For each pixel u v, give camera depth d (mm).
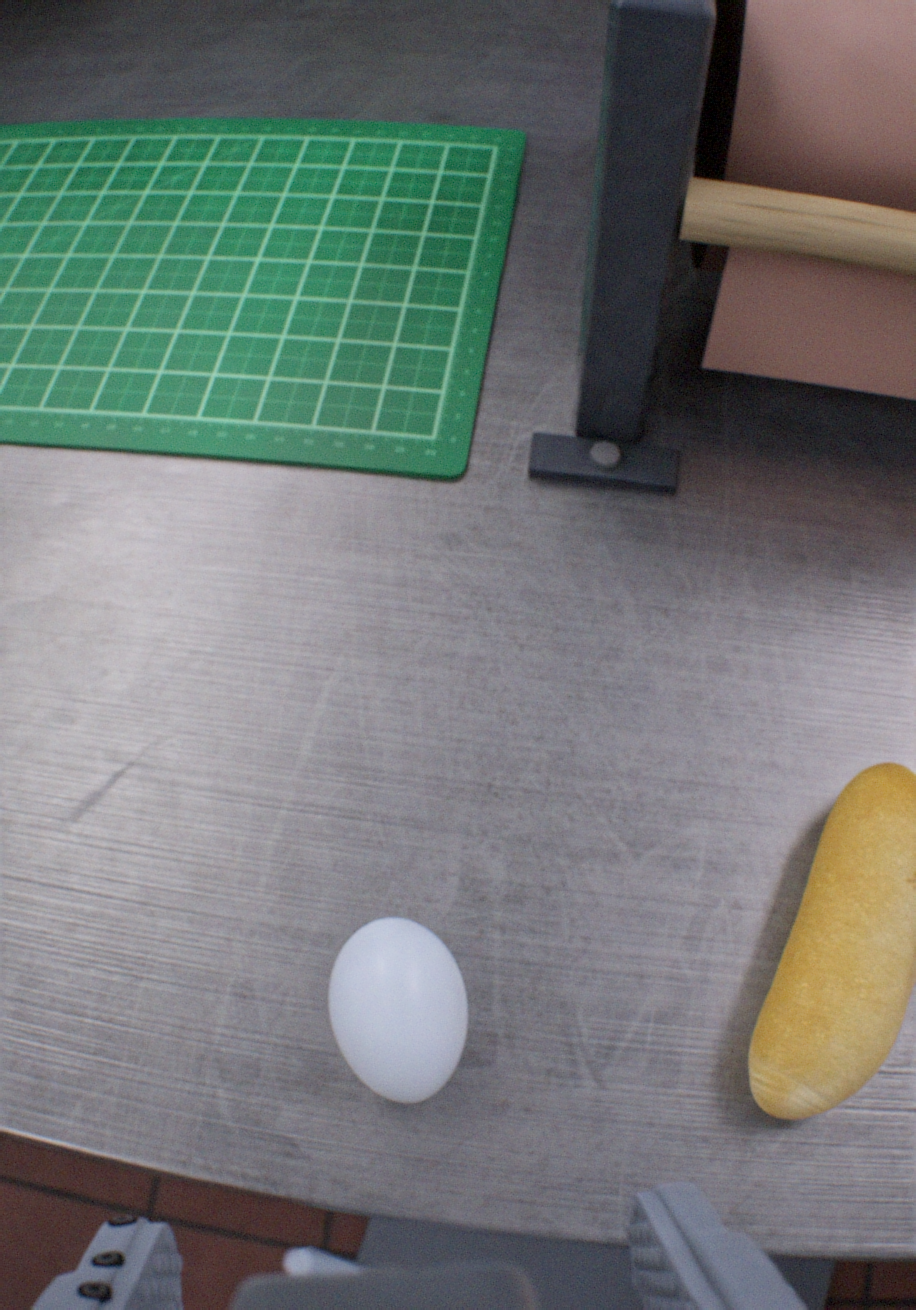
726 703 384
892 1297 1035
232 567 412
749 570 410
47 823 364
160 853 359
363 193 511
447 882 355
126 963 341
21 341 468
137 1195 1097
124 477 433
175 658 393
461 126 537
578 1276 1050
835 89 318
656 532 418
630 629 398
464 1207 306
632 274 352
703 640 396
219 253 491
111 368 458
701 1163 312
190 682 389
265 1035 331
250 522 421
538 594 405
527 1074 326
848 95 319
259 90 563
